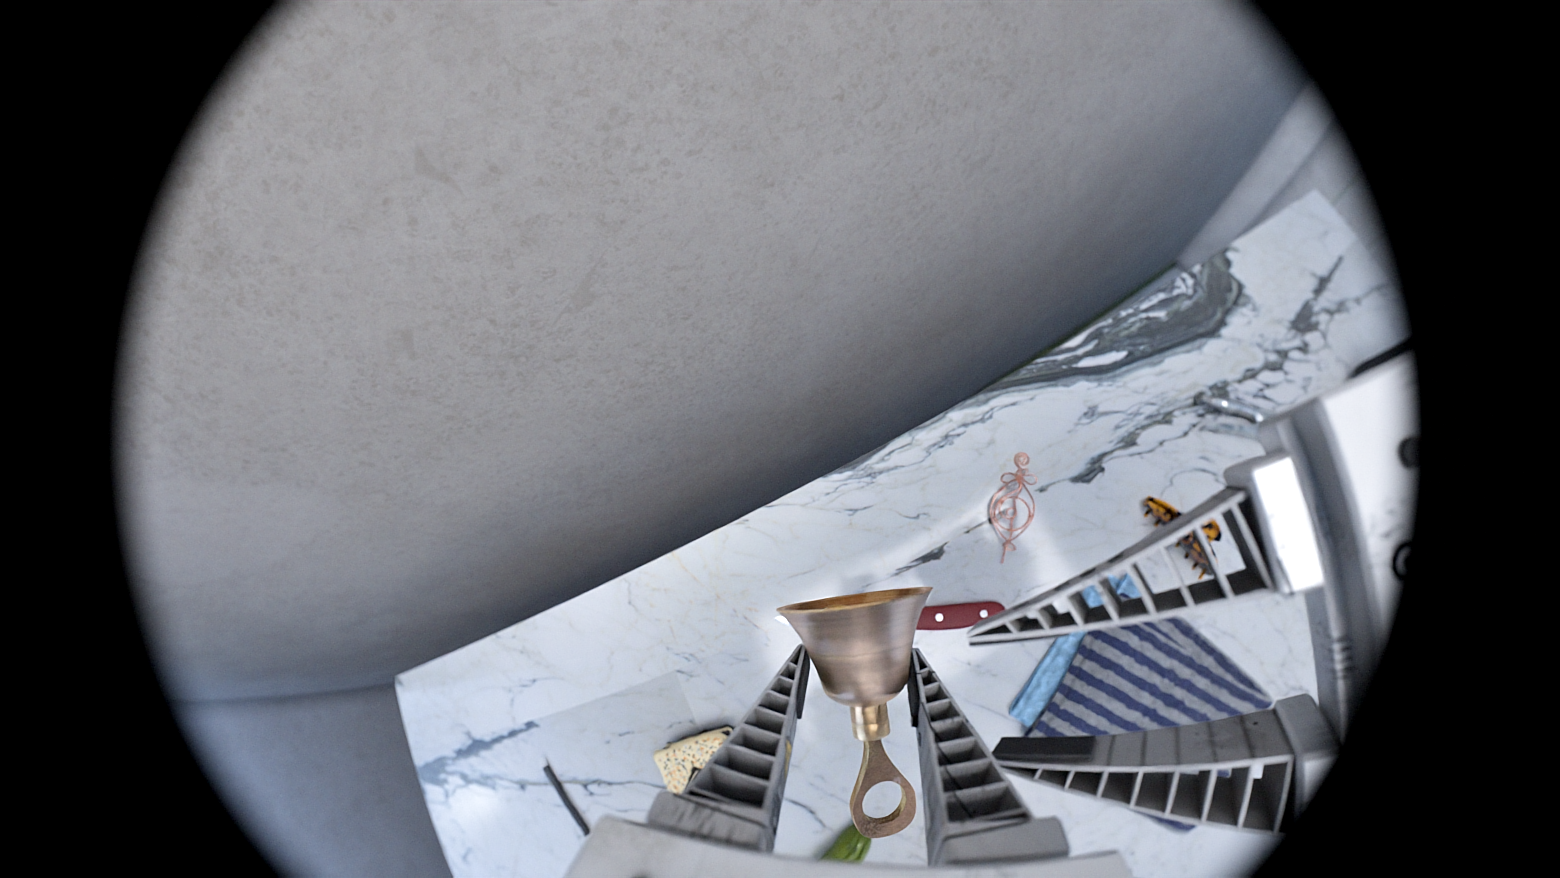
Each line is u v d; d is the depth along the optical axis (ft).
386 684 2.851
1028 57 0.796
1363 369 0.854
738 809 0.288
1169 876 0.684
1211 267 1.258
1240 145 1.805
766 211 0.949
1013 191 1.302
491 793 1.258
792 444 2.468
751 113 0.711
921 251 1.390
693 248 0.946
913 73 0.754
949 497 1.272
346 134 0.391
